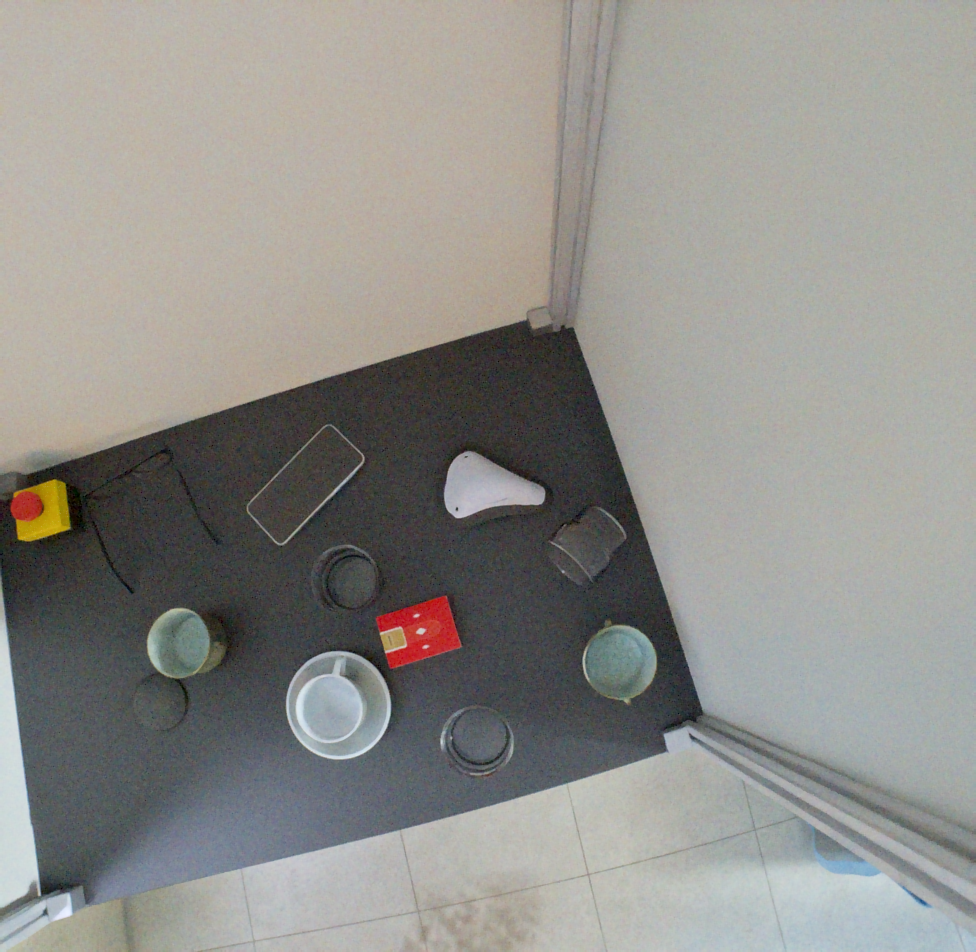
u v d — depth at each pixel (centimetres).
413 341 88.6
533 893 151.5
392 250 67.6
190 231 55.2
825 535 36.9
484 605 83.2
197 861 76.7
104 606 84.7
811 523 38.3
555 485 86.5
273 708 81.0
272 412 90.3
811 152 27.3
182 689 81.4
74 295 57.8
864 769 38.9
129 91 40.5
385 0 39.9
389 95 47.8
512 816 156.1
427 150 54.9
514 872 152.8
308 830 77.4
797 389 35.5
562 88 50.7
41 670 82.9
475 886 152.3
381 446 88.5
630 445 79.1
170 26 37.2
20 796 78.0
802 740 48.5
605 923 149.1
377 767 79.0
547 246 75.3
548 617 82.6
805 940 146.1
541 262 78.4
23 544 87.2
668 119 40.5
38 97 38.8
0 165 42.5
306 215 58.2
